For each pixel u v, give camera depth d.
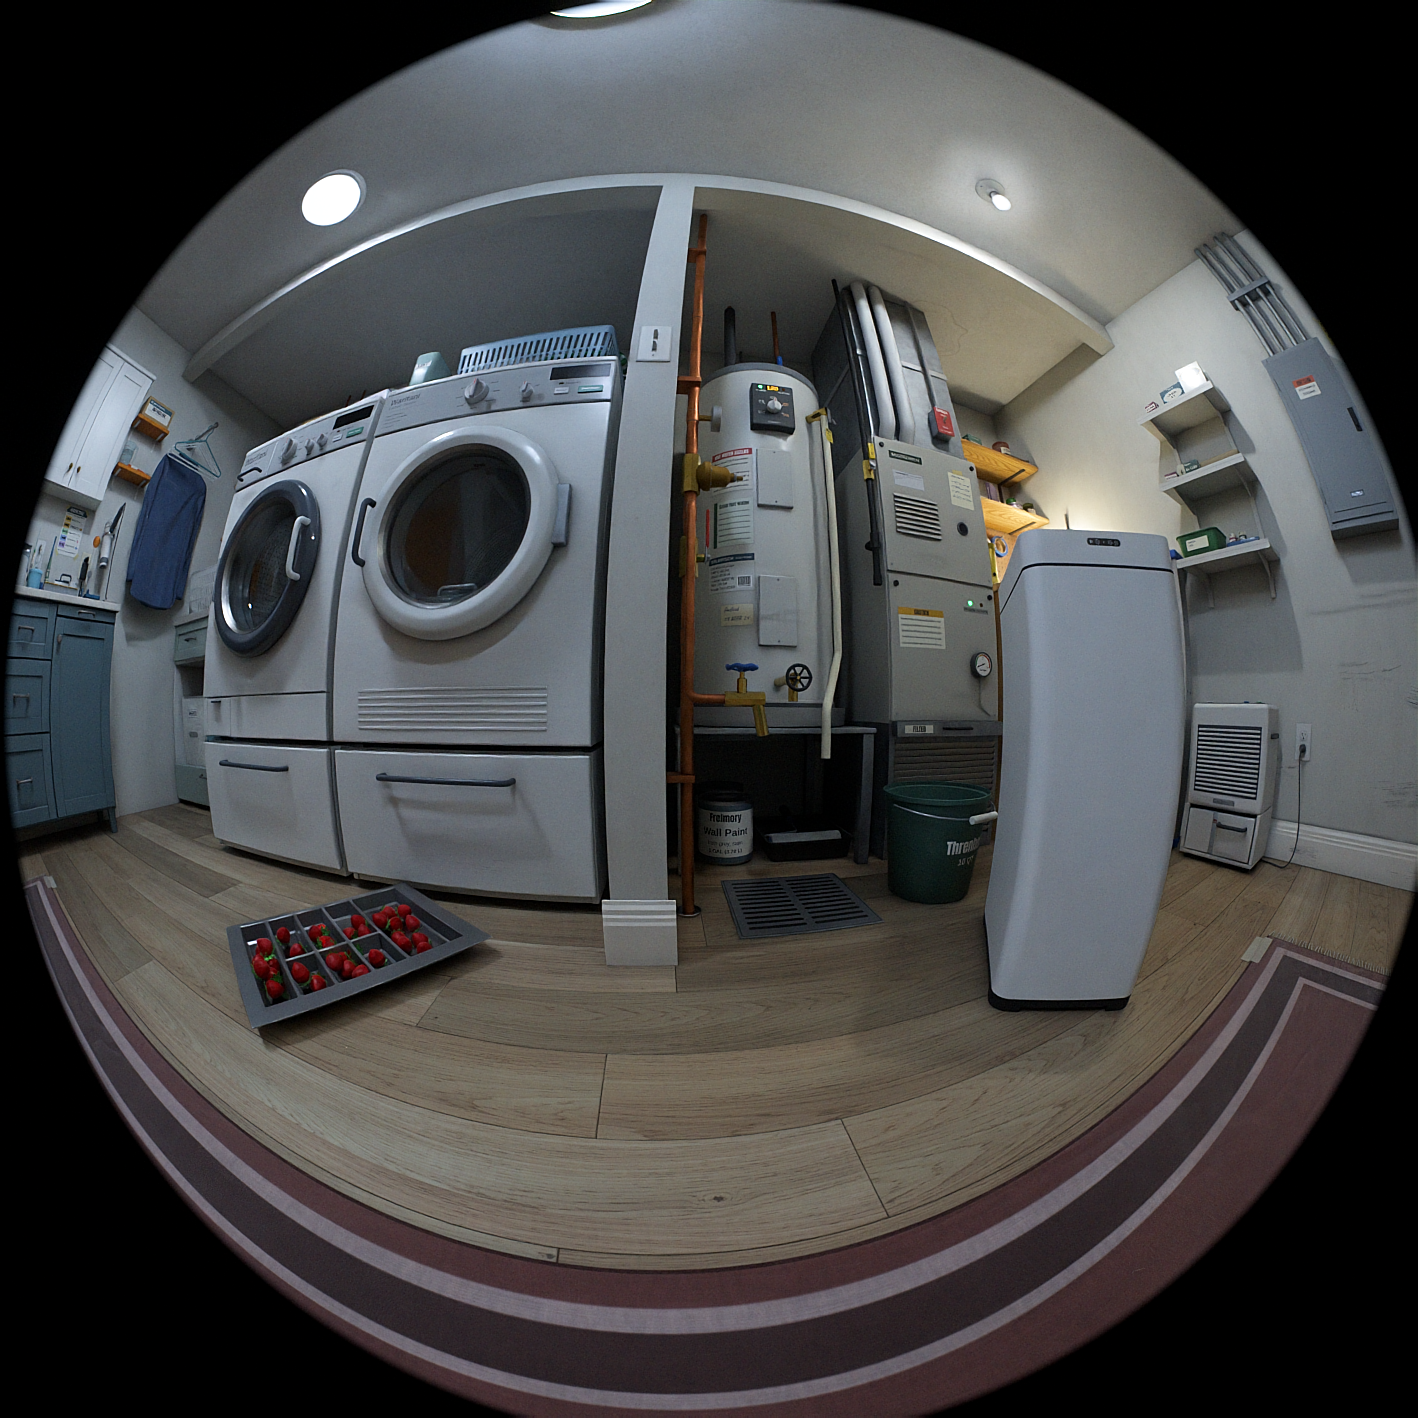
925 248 0.834
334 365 1.153
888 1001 0.575
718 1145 0.323
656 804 0.719
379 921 0.629
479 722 0.853
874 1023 0.525
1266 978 0.216
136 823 0.572
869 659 1.371
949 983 0.595
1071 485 1.490
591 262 1.081
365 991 0.461
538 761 0.871
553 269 1.079
